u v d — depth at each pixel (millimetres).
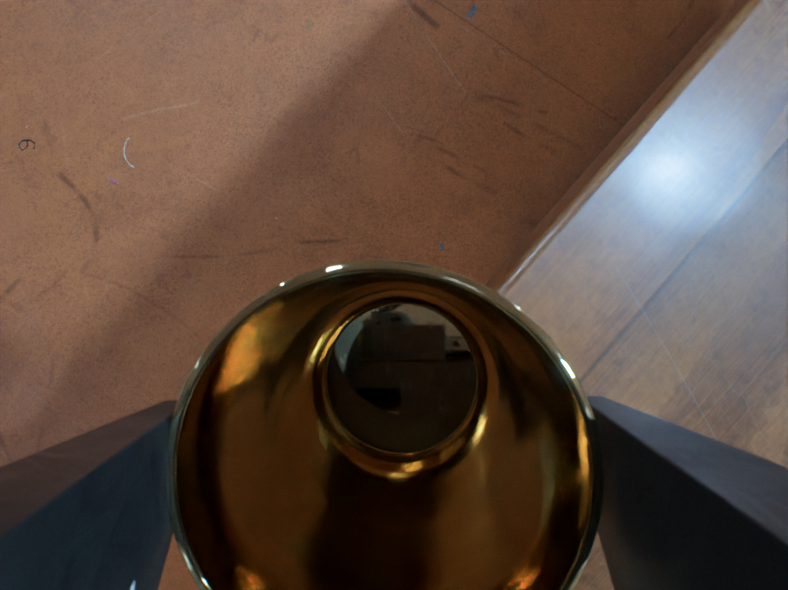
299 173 1000
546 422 135
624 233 274
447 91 1017
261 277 1005
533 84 1031
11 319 968
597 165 279
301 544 142
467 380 201
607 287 275
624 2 1038
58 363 980
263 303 106
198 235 990
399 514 172
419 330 201
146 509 98
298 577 131
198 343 1002
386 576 141
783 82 277
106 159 967
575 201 272
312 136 999
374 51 1000
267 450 157
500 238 1043
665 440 93
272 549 132
